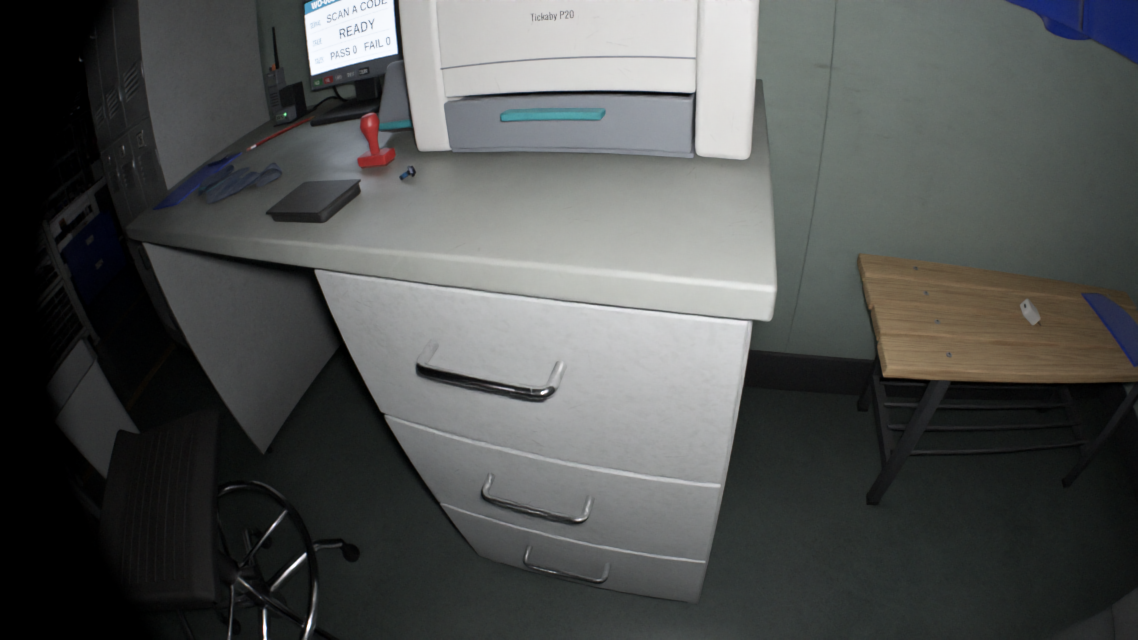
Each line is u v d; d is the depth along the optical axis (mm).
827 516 904
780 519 908
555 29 391
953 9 638
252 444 932
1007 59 658
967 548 779
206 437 438
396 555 785
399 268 335
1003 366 653
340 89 914
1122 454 846
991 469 938
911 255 941
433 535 842
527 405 416
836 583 772
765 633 699
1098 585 563
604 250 324
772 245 331
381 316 388
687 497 464
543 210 372
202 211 437
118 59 412
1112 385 985
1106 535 667
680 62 395
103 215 1443
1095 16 444
